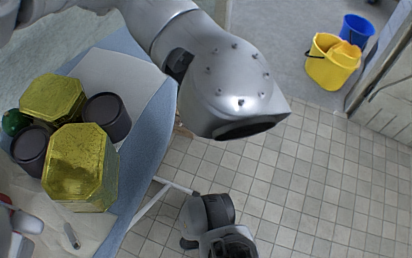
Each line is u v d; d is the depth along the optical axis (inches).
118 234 14.14
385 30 59.32
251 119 7.48
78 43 26.82
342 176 51.70
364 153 54.57
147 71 20.64
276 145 55.83
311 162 53.58
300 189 50.39
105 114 15.79
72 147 13.38
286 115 8.26
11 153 13.93
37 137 14.79
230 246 16.02
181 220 24.11
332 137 56.89
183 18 7.72
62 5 7.15
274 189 50.50
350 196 49.23
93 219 14.35
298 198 49.39
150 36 8.02
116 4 9.15
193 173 52.38
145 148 17.07
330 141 56.33
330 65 57.92
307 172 52.36
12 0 4.86
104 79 20.29
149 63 21.13
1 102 19.19
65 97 15.32
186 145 55.78
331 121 59.27
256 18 80.64
